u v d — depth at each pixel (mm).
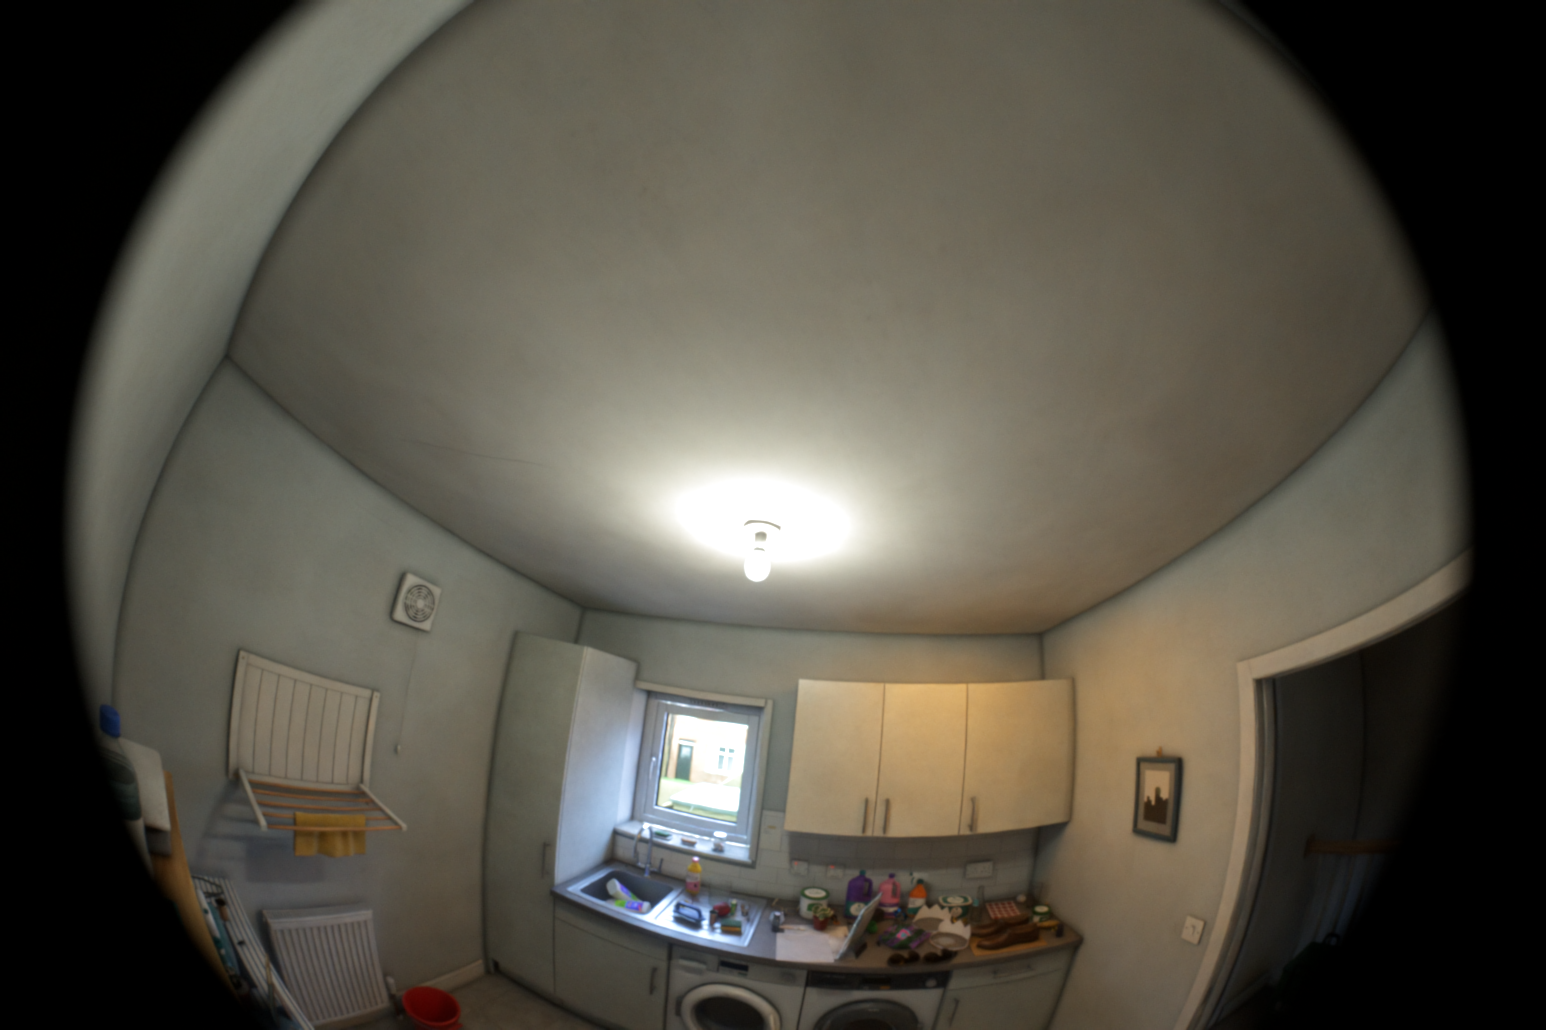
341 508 866
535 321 463
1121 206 211
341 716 773
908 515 875
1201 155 107
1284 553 424
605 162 269
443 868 1003
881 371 513
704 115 231
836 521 942
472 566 1535
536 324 468
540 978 927
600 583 1774
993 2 85
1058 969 688
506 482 928
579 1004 862
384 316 405
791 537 1055
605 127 233
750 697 2054
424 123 166
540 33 123
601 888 1406
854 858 1572
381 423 685
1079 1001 481
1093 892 819
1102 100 125
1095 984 480
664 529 1098
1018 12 84
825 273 388
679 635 2271
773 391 577
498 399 621
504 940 1029
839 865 1558
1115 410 467
